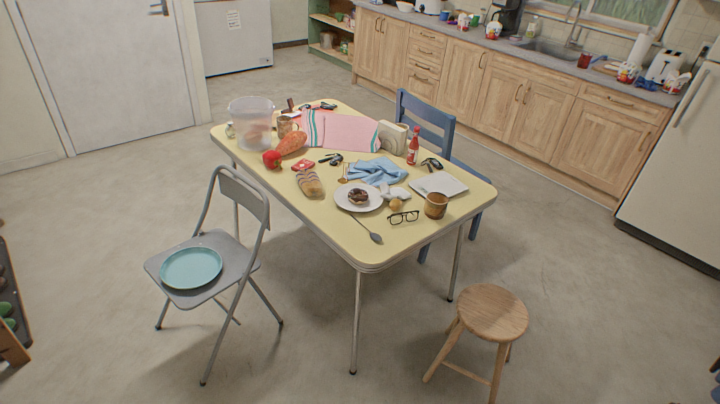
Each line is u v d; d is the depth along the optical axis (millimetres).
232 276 1661
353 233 1477
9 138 2768
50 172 2909
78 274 2182
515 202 3073
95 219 2546
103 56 2899
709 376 1985
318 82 4730
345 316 2110
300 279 2288
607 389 1889
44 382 1700
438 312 2179
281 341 1961
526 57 3052
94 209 2622
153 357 1836
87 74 2890
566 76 2923
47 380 1708
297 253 2451
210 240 1819
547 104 3106
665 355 2066
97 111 3055
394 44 4043
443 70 3716
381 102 4399
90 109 3017
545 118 3159
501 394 1831
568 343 2081
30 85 2698
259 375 1812
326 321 2076
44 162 2975
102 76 2960
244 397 1726
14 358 1712
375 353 1950
